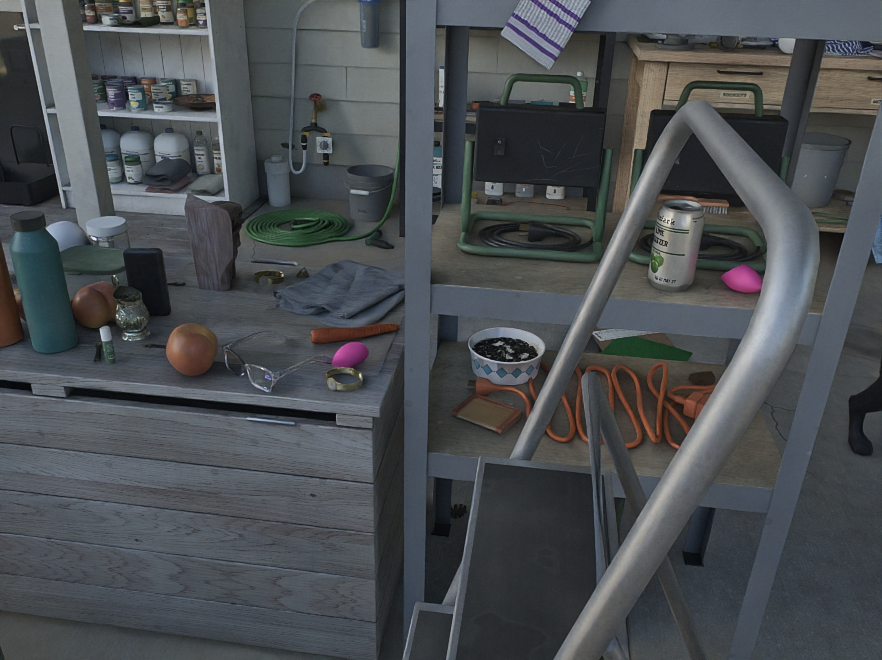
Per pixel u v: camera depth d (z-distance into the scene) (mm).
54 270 1271
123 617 1495
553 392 834
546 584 702
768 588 1275
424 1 950
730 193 1206
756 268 1179
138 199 3841
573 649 455
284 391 1226
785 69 2959
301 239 3540
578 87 1177
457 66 1369
